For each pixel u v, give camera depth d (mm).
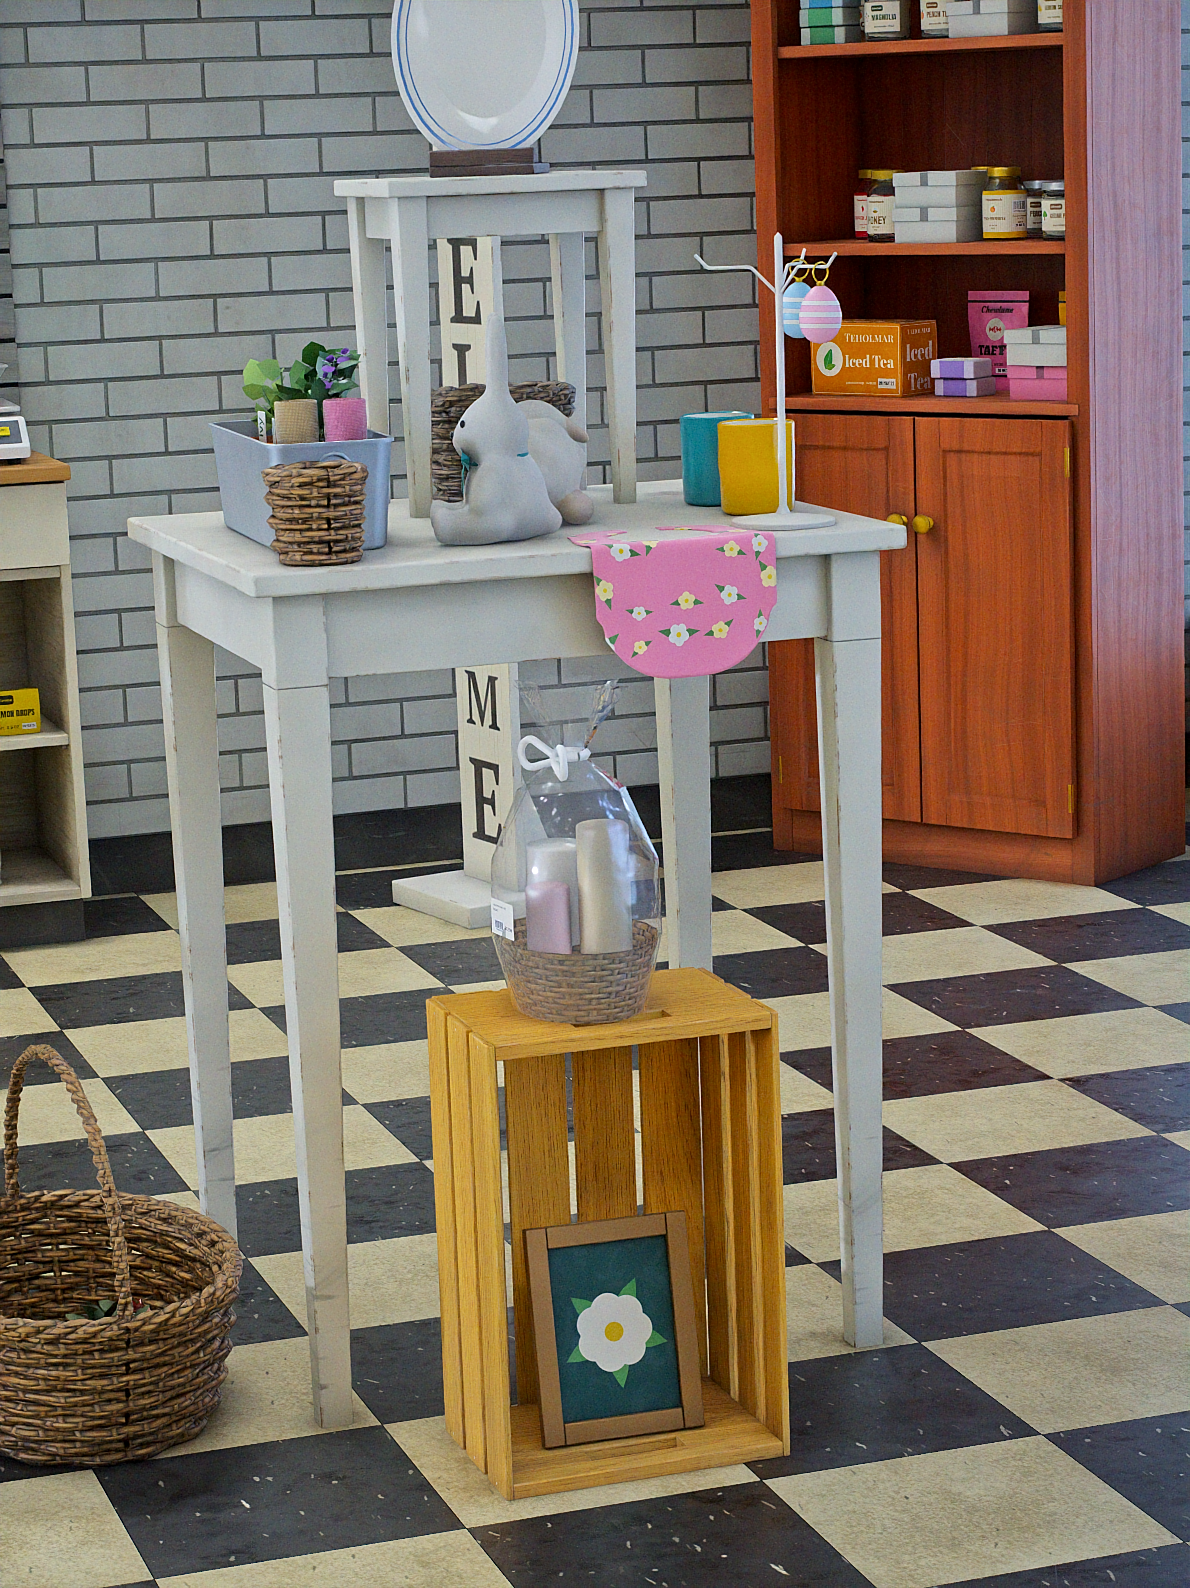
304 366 3877
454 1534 3424
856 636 3752
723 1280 3715
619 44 6438
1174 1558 3306
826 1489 3503
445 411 4030
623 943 3505
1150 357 6157
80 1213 4001
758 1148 3579
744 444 3844
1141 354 6132
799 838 6540
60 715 5985
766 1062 3534
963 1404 3719
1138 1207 4362
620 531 3754
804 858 6487
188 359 6280
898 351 6290
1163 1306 4000
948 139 6454
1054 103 6307
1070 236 5980
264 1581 3330
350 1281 4190
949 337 6523
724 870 6409
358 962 5801
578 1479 3523
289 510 3544
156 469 6294
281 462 3630
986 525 6155
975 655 6213
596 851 3482
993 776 6232
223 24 6204
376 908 6200
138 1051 5285
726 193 6551
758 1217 3597
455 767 6566
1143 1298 4029
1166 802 6337
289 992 3642
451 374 6070
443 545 3699
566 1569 3332
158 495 6305
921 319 6553
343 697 6470
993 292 6375
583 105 6434
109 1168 3597
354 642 3592
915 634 6282
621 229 3982
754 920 6000
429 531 3833
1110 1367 3812
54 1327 3563
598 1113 3697
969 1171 4536
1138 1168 4522
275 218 6288
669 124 6497
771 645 6506
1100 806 6155
